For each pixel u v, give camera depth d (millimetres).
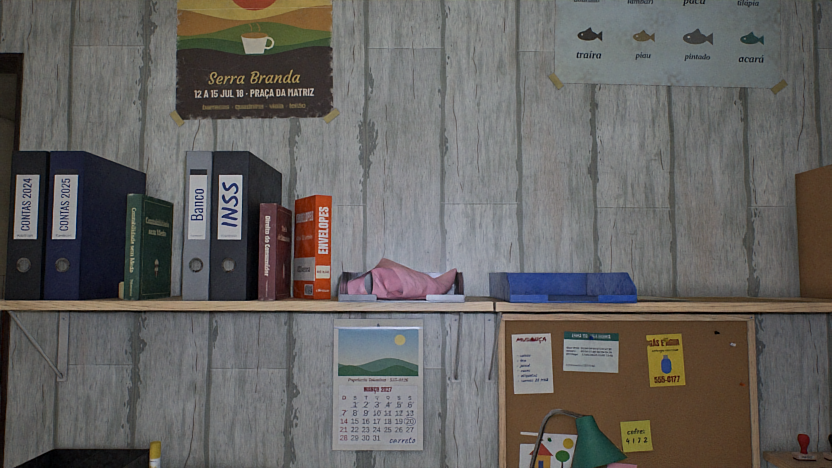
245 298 1220
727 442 1466
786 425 1481
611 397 1476
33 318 1512
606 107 1540
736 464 1462
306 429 1488
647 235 1516
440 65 1551
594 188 1526
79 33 1564
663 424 1470
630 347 1484
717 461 1463
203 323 1508
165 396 1496
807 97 1539
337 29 1560
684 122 1536
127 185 1425
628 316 1485
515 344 1486
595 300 1188
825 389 1486
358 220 1524
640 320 1485
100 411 1494
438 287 1257
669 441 1467
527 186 1527
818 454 1449
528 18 1558
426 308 1209
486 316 1501
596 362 1482
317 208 1301
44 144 1543
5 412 1493
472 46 1554
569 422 1472
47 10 1569
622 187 1525
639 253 1513
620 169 1529
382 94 1547
